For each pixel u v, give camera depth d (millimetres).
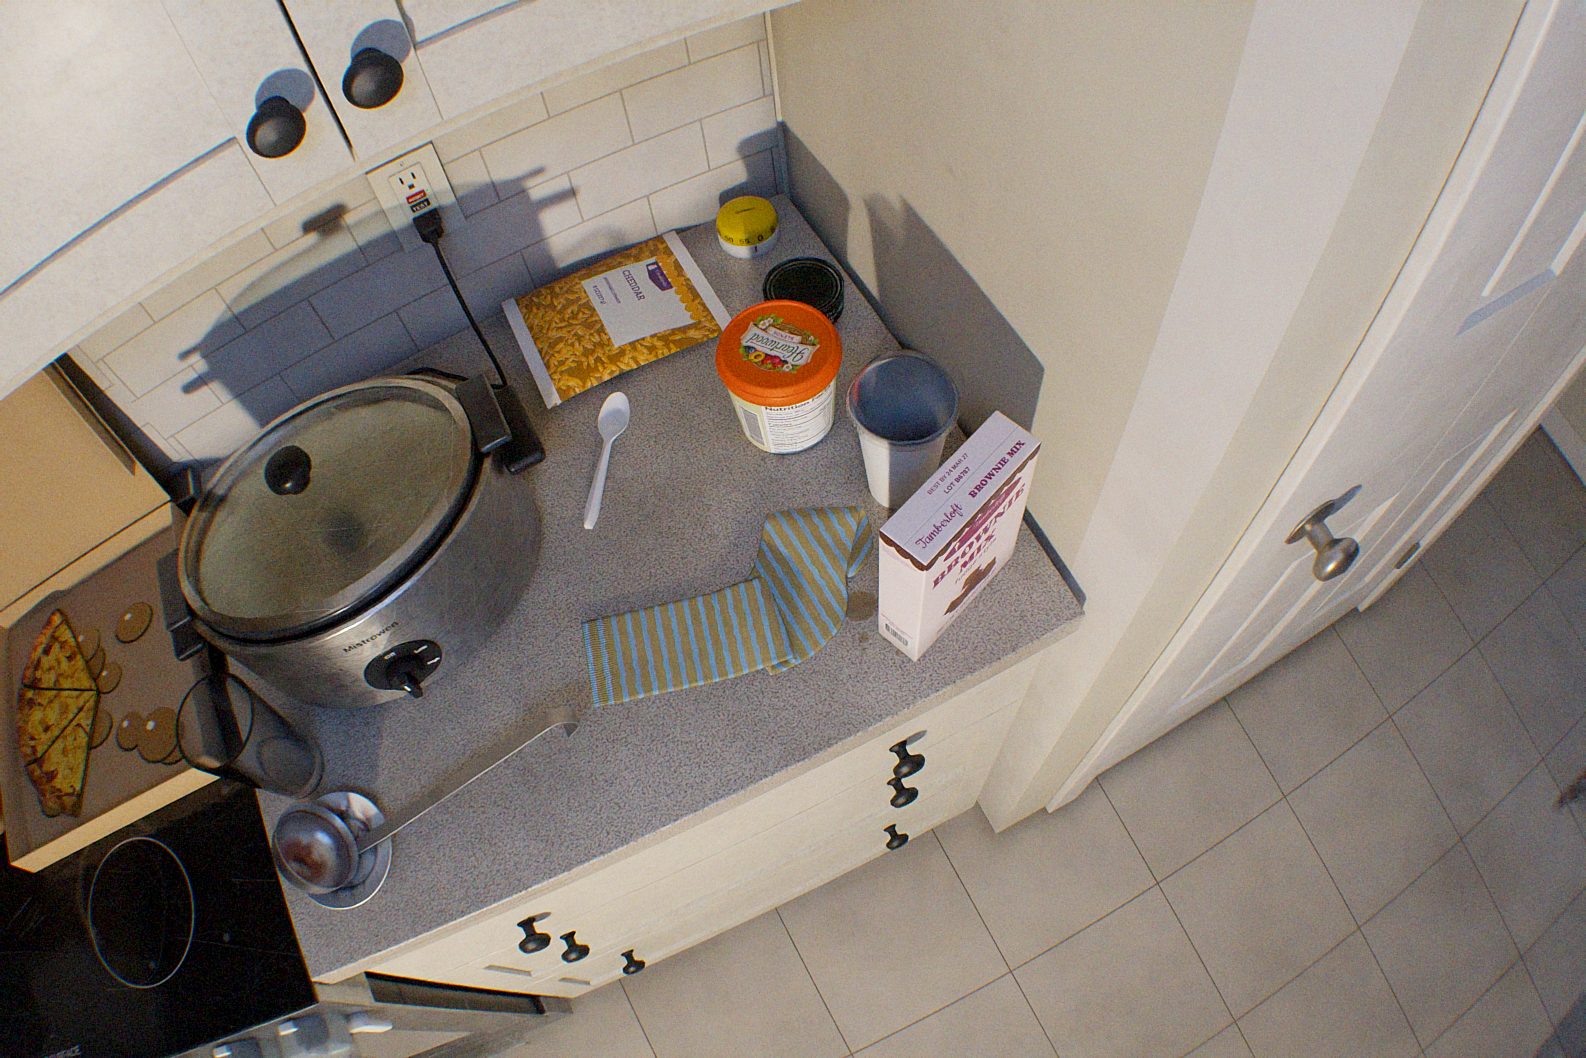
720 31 877
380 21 431
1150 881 1587
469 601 807
